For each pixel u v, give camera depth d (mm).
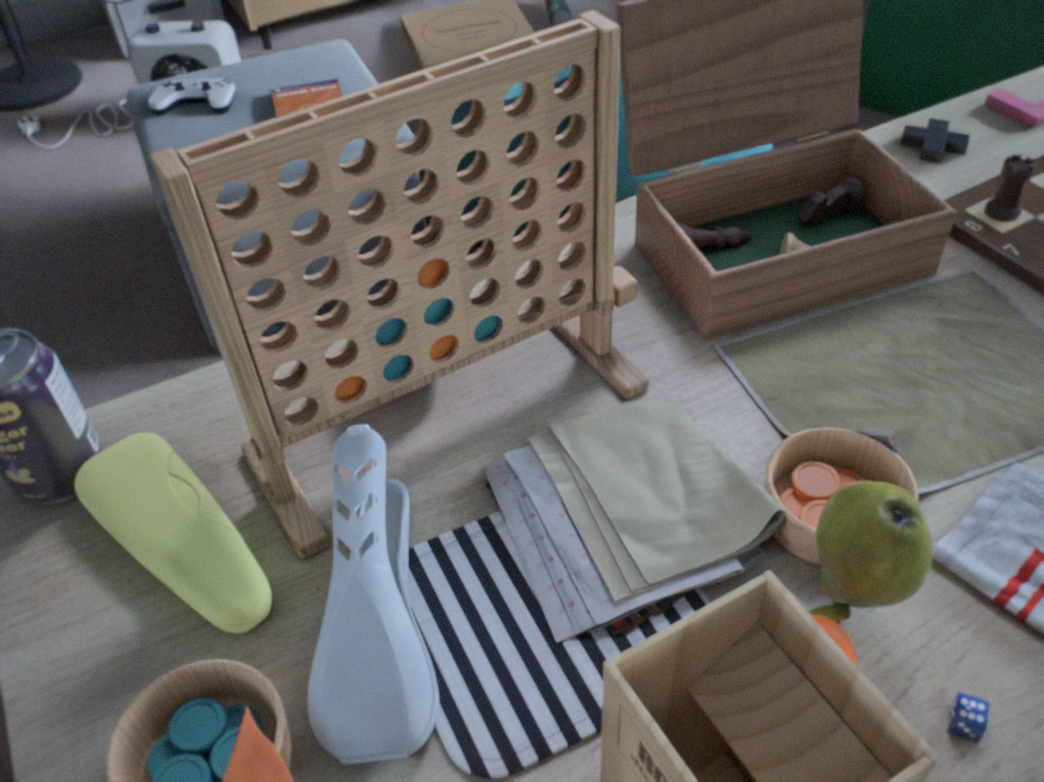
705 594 595
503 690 552
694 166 809
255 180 498
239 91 1879
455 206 578
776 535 615
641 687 370
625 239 848
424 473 673
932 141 910
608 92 580
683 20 750
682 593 586
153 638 592
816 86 813
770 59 788
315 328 577
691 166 808
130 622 600
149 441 661
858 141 836
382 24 2863
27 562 636
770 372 722
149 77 2382
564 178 630
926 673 552
